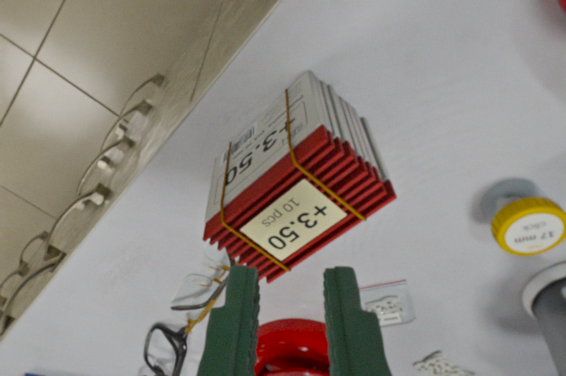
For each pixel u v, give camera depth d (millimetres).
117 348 456
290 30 259
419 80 265
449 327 378
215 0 1049
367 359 129
